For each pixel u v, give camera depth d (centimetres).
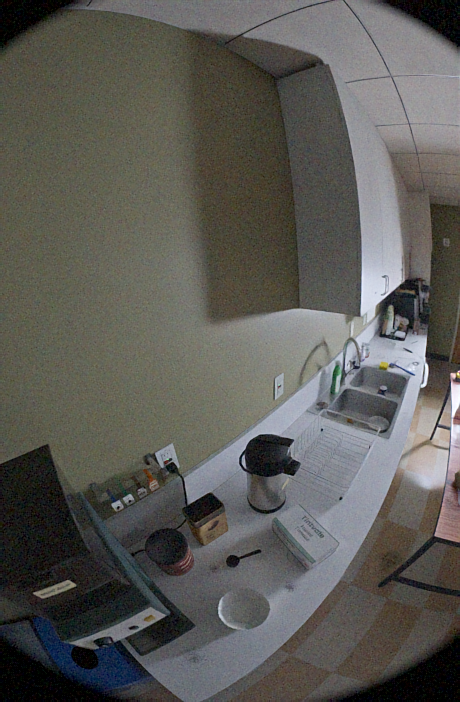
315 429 123.3
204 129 59.3
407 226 227.6
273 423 115.0
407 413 119.6
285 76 71.8
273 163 84.8
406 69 39.4
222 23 34.3
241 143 70.9
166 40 35.8
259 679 35.3
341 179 80.0
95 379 54.4
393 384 166.7
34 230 37.3
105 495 53.9
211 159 64.4
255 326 94.2
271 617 39.3
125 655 28.5
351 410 158.6
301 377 131.1
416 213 245.7
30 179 32.8
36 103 24.6
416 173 175.7
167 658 24.4
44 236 39.3
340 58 49.1
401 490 150.3
